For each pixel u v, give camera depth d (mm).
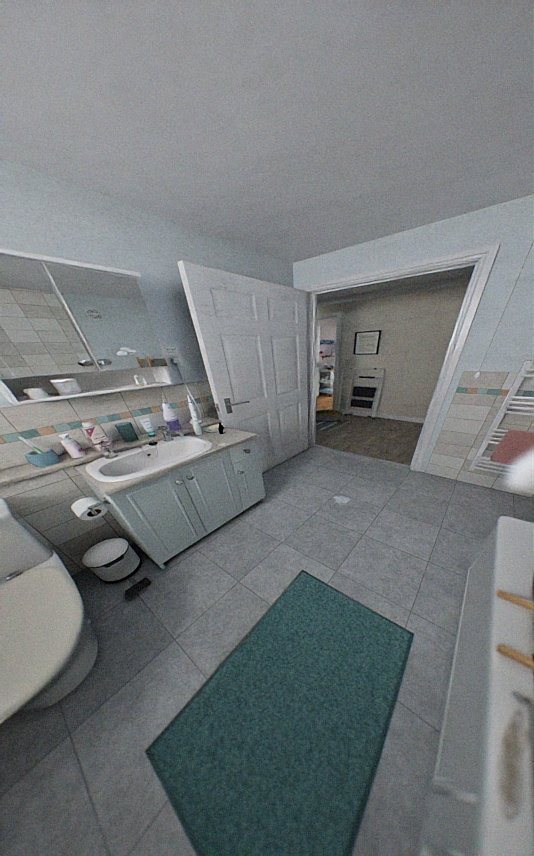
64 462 980
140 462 1131
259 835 514
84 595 1055
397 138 703
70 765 617
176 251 1136
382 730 648
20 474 893
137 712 703
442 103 605
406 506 1550
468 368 1430
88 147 692
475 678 554
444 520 1415
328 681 748
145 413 1277
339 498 1659
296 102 589
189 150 716
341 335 3198
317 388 5061
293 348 1780
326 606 964
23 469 932
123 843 515
